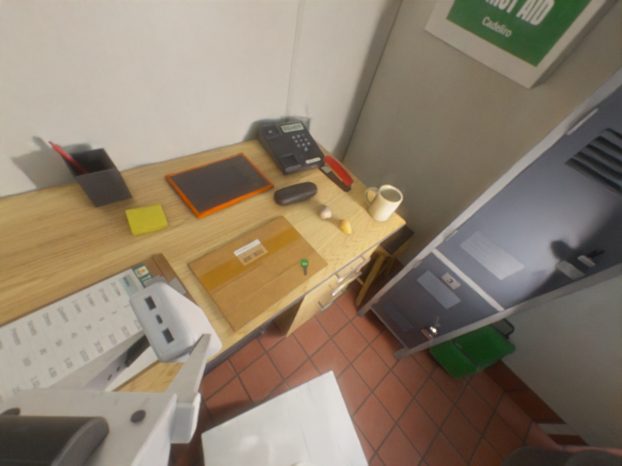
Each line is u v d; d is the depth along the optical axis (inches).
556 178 22.71
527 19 27.05
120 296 22.06
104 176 24.63
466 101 37.86
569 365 43.56
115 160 28.63
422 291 39.63
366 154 54.85
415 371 53.40
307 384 25.88
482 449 48.43
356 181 37.94
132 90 25.17
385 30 40.62
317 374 48.90
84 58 21.80
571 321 40.43
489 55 30.17
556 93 31.26
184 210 28.40
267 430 23.25
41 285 21.52
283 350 49.91
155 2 22.08
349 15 34.59
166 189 29.47
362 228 32.83
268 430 23.26
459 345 51.33
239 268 25.74
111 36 21.86
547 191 23.51
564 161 21.92
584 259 22.94
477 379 55.49
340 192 35.80
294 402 24.81
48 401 5.32
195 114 30.43
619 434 42.81
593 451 41.45
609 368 39.66
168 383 19.57
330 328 54.37
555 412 49.14
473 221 29.28
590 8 24.12
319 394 25.64
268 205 31.50
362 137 53.78
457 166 42.38
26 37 19.34
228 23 26.30
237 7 25.88
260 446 22.57
